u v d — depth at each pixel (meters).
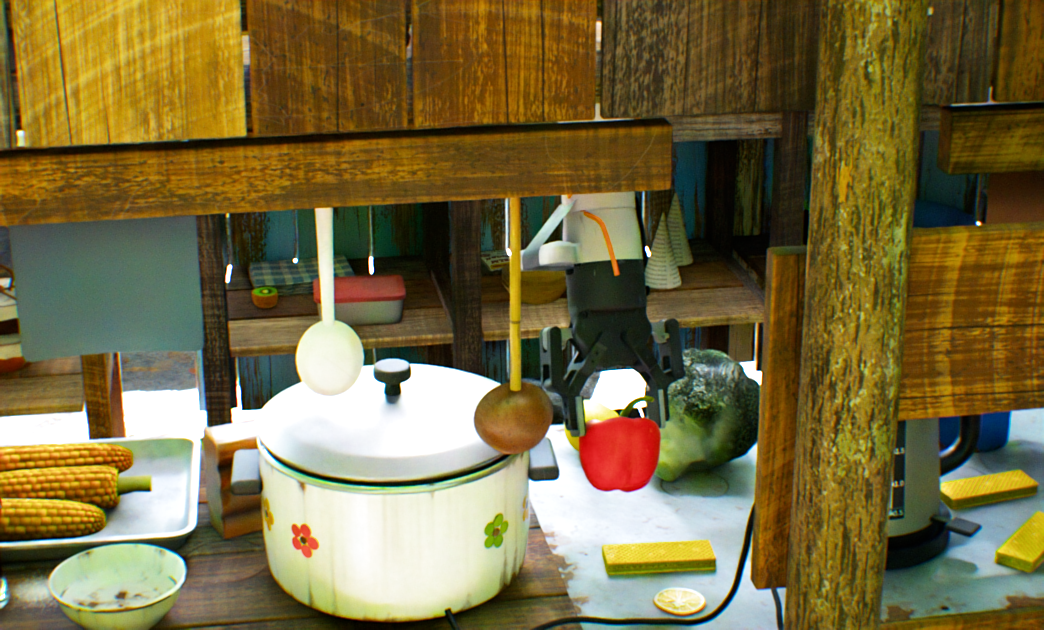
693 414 1.911
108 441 1.977
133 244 1.459
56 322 1.472
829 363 1.393
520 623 1.668
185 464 1.975
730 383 1.913
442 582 1.625
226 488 1.808
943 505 1.839
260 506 1.835
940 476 1.843
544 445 1.738
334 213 3.834
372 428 1.625
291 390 1.735
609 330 1.707
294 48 1.366
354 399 1.678
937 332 1.441
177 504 1.889
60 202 1.387
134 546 1.715
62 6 1.324
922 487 1.756
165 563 1.705
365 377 1.731
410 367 1.677
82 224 1.446
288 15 1.356
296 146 1.405
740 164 3.959
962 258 1.422
